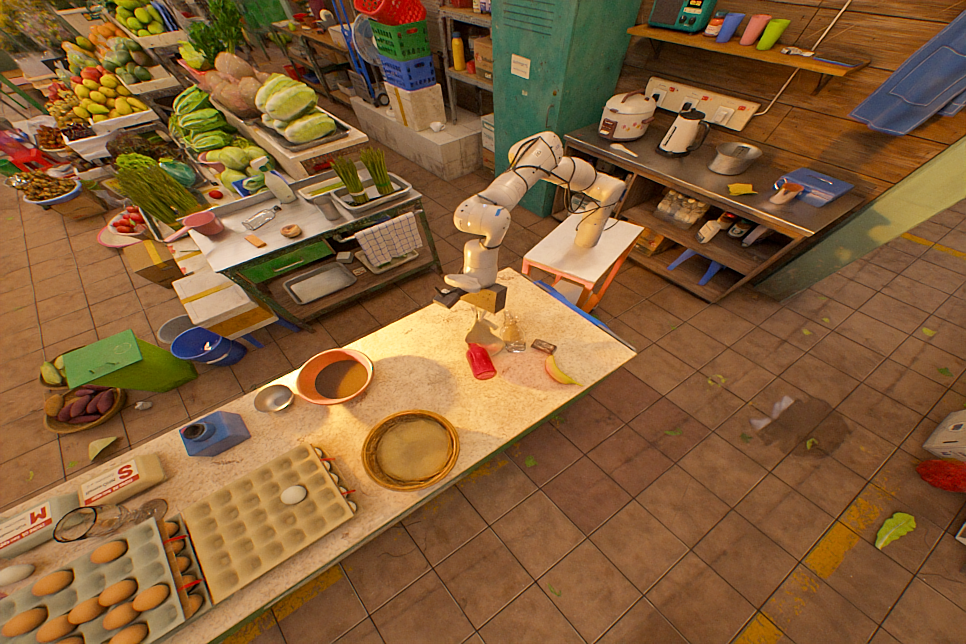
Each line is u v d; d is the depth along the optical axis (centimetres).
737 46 135.0
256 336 206.9
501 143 237.7
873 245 155.1
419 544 139.8
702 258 220.9
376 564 136.2
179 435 92.9
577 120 198.1
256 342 196.3
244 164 189.7
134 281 239.8
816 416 165.7
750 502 144.7
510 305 116.4
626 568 132.6
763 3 130.5
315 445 87.8
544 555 136.1
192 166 245.8
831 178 144.9
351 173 146.8
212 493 75.7
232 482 76.9
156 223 208.2
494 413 93.5
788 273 192.3
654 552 135.4
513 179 63.3
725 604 125.3
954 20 100.2
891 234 147.8
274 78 158.5
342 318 213.0
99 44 260.8
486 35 233.5
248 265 144.2
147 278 219.3
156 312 221.4
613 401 174.0
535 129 205.5
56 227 282.0
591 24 152.4
